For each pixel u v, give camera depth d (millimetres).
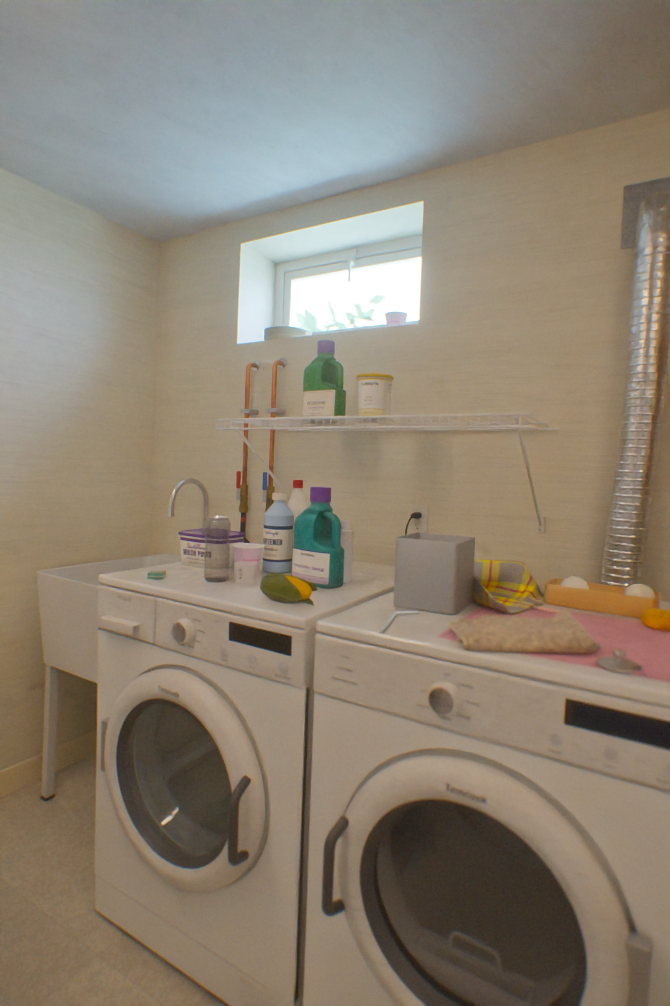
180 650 1286
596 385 1565
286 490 2135
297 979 1147
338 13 1200
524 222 1662
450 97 1456
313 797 1103
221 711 1187
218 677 1233
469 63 1332
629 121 1511
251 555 1474
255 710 1179
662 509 1483
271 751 1157
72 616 1839
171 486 2465
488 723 912
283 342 2135
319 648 1084
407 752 998
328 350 1721
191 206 2134
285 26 1241
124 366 2375
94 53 1344
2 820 1868
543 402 1641
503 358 1700
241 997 1212
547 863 827
